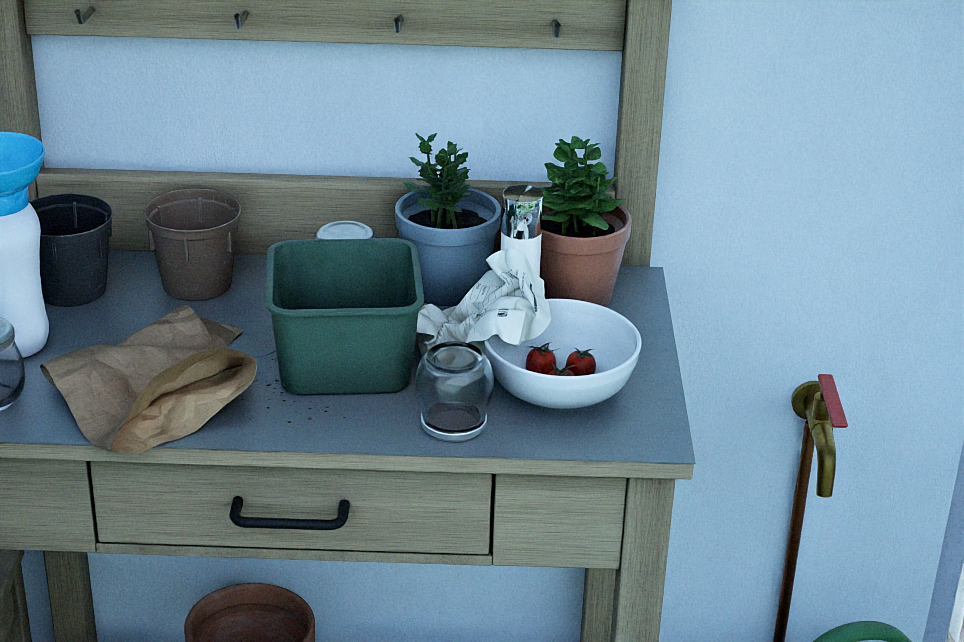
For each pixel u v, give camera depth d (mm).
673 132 1855
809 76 1820
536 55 1813
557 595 2174
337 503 1594
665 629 2200
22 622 2104
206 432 1566
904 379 2006
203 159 1879
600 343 1672
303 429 1575
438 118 1851
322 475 1579
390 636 2212
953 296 1950
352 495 1590
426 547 1618
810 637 2203
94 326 1729
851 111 1839
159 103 1847
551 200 1745
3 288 1623
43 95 1844
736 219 1906
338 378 1613
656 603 1645
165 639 2221
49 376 1617
